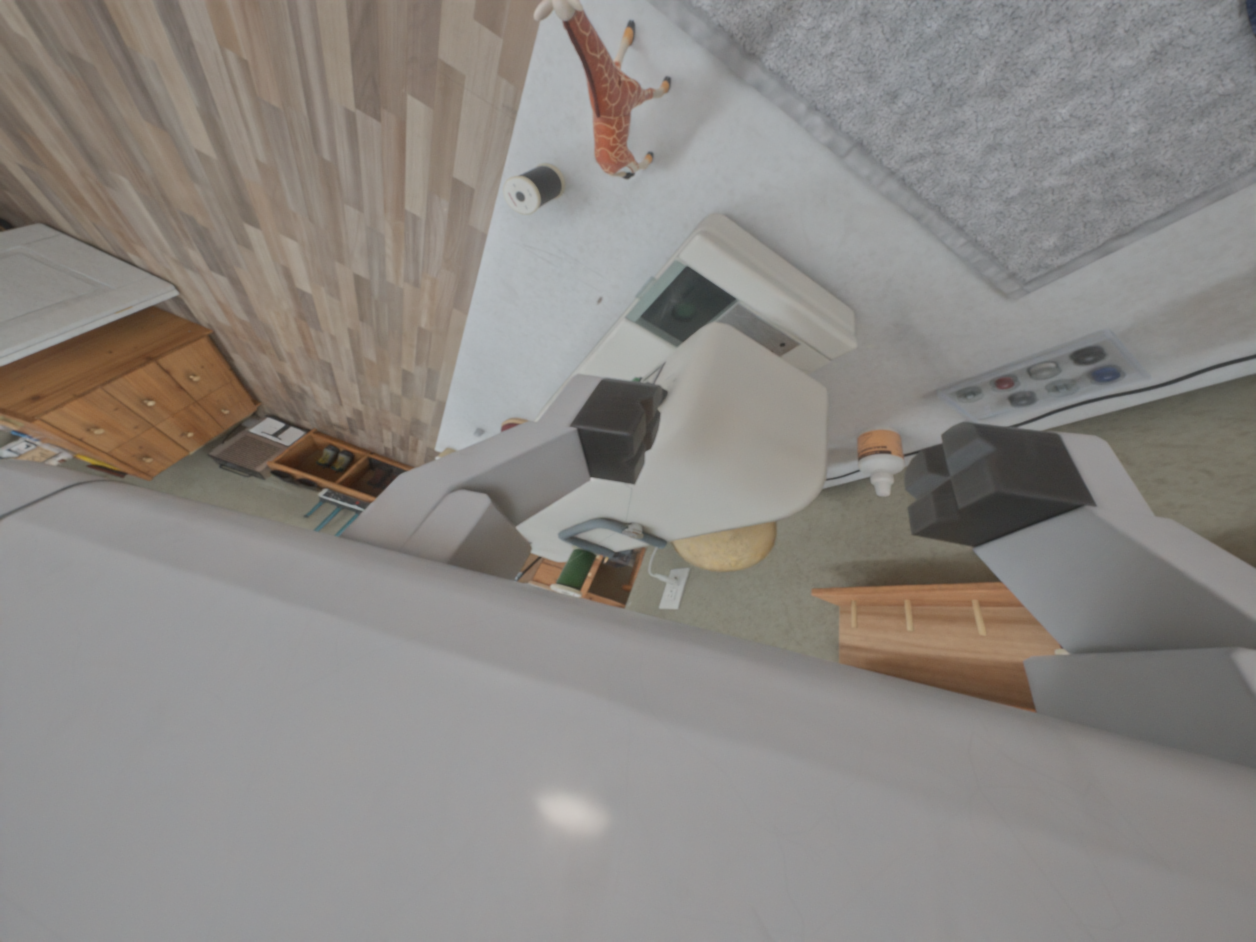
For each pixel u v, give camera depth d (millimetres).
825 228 312
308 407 2560
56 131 1162
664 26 237
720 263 285
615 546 355
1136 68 205
